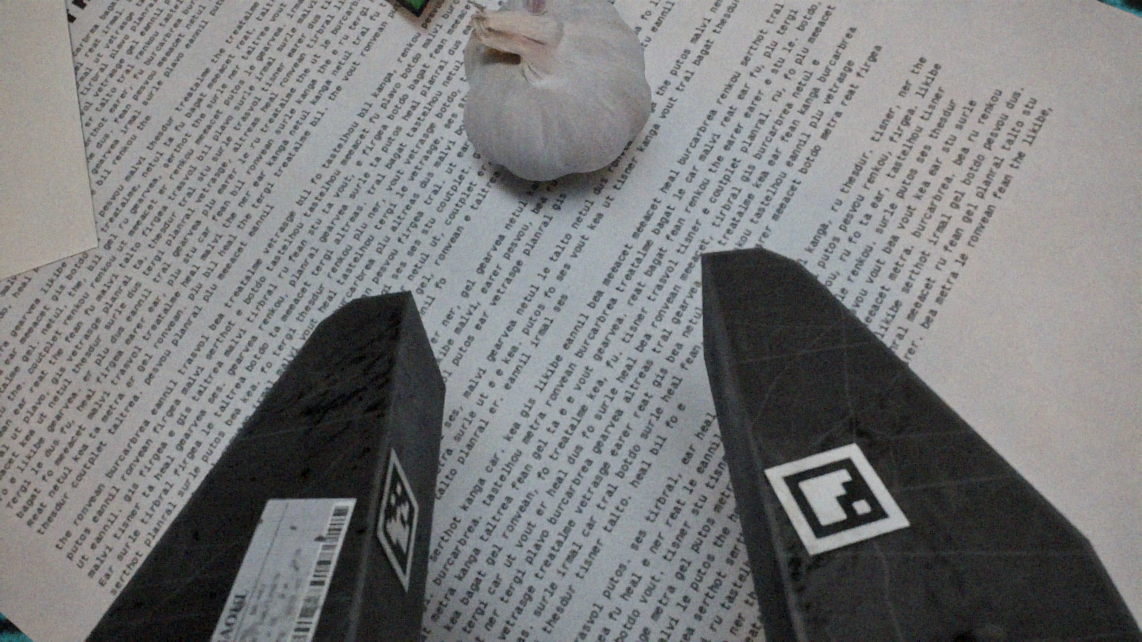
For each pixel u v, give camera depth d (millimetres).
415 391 129
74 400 230
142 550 216
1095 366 192
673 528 197
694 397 204
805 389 108
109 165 248
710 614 191
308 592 95
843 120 217
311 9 251
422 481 127
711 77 225
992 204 205
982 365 196
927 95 215
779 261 127
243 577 98
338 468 109
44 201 247
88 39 261
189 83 251
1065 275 198
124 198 244
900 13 222
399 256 226
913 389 106
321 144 238
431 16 244
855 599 86
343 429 114
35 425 229
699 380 205
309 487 107
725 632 190
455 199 228
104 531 219
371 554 100
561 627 195
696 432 202
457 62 238
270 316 227
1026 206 204
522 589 199
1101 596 83
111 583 215
